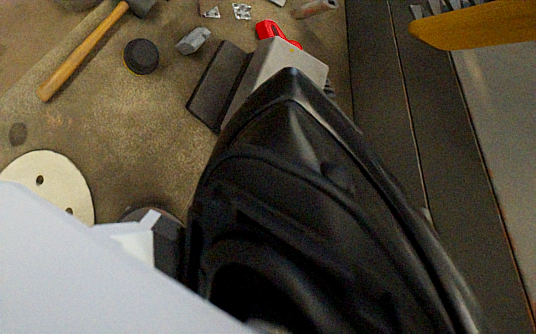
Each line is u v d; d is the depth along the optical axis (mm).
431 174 246
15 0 1355
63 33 1238
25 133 337
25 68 1137
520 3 127
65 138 334
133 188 303
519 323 172
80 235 52
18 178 305
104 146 328
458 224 216
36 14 1303
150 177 309
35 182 302
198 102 341
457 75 261
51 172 308
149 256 66
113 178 309
